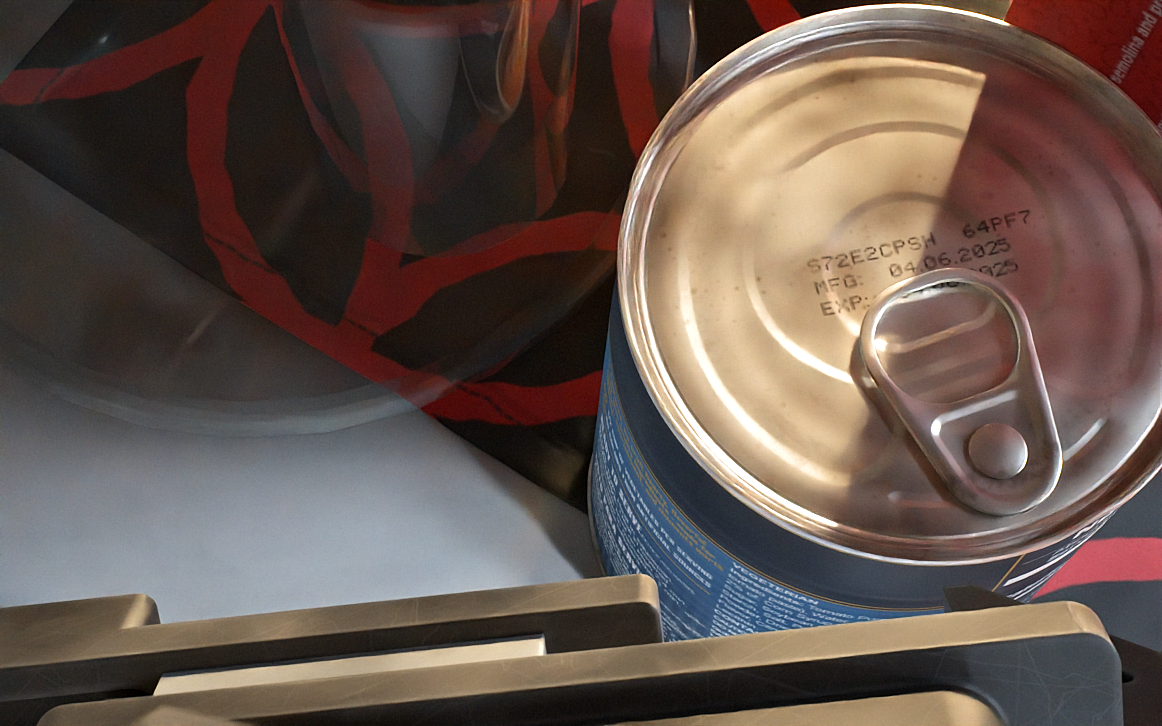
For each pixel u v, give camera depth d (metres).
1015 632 0.193
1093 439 0.290
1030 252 0.301
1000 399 0.291
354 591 0.392
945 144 0.307
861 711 0.190
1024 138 0.307
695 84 0.304
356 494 0.399
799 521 0.284
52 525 0.395
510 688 0.195
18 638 0.220
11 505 0.396
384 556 0.395
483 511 0.399
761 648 0.196
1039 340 0.295
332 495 0.399
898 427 0.290
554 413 0.405
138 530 0.395
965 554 0.283
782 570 0.301
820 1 0.441
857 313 0.297
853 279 0.299
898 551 0.283
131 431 0.402
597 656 0.199
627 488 0.335
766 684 0.194
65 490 0.397
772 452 0.288
